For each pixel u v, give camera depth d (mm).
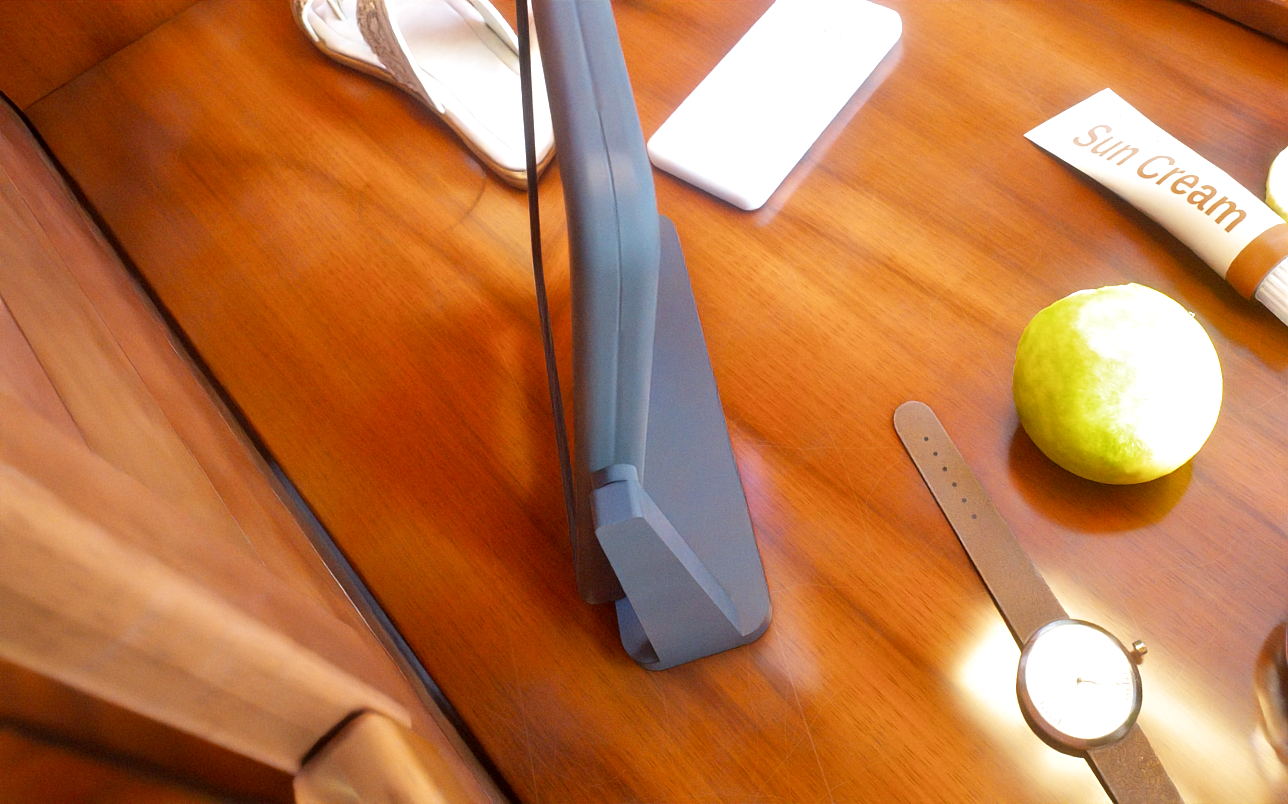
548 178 331
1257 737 358
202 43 672
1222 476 413
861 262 499
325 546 451
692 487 429
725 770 374
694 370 462
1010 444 434
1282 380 434
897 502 425
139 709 144
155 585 157
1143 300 393
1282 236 436
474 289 521
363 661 226
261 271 548
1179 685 371
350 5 652
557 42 265
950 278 487
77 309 373
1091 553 402
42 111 652
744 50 575
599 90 255
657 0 636
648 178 242
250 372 509
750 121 542
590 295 244
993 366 456
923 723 375
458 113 574
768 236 516
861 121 553
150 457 306
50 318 328
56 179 586
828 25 578
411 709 358
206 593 168
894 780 365
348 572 452
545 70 263
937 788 362
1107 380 379
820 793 366
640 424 294
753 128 539
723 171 524
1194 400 381
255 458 464
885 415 449
